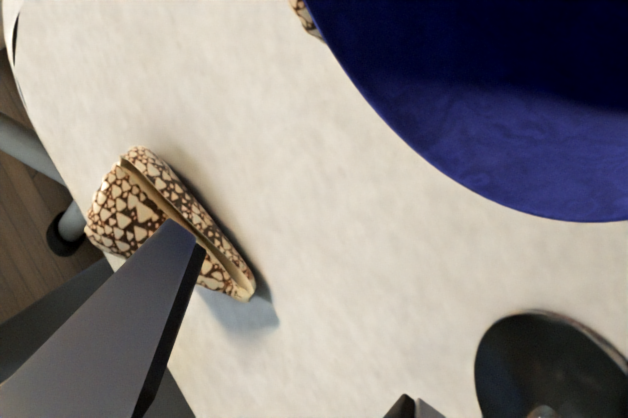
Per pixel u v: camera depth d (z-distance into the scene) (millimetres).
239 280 489
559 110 200
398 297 414
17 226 2282
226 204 479
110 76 511
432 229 385
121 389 119
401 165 384
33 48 557
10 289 2454
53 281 2254
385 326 427
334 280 441
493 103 203
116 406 117
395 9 209
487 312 380
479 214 365
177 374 580
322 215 430
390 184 392
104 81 517
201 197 492
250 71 428
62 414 112
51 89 560
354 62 206
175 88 473
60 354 118
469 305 386
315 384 482
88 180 569
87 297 1847
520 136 198
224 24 429
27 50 563
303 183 431
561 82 210
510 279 366
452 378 409
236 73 436
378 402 451
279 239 458
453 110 203
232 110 447
